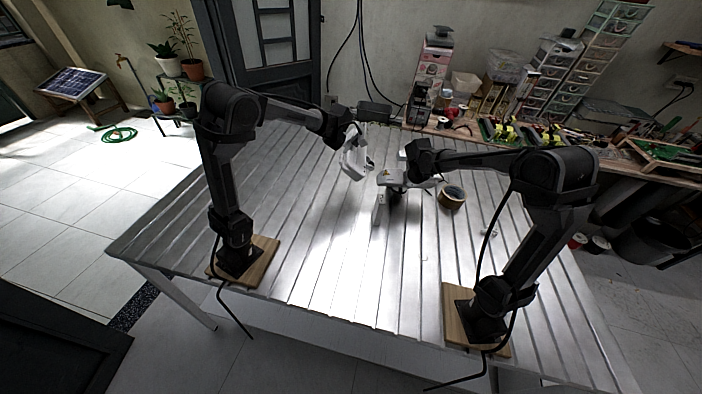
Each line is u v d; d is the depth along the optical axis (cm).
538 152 33.8
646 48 139.4
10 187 181.5
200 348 119.0
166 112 224.3
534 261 39.1
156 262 63.7
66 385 89.5
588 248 178.7
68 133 234.5
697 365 130.4
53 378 85.1
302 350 121.8
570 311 62.2
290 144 106.0
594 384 51.4
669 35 133.4
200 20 128.7
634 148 131.3
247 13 131.3
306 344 123.8
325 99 212.3
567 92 146.9
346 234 74.1
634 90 154.0
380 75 189.0
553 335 58.0
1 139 220.5
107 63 252.5
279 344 122.9
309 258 67.3
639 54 141.9
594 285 160.5
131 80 260.0
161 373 111.0
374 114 167.4
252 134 42.1
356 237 73.6
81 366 95.0
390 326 56.4
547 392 68.9
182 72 230.7
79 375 94.4
